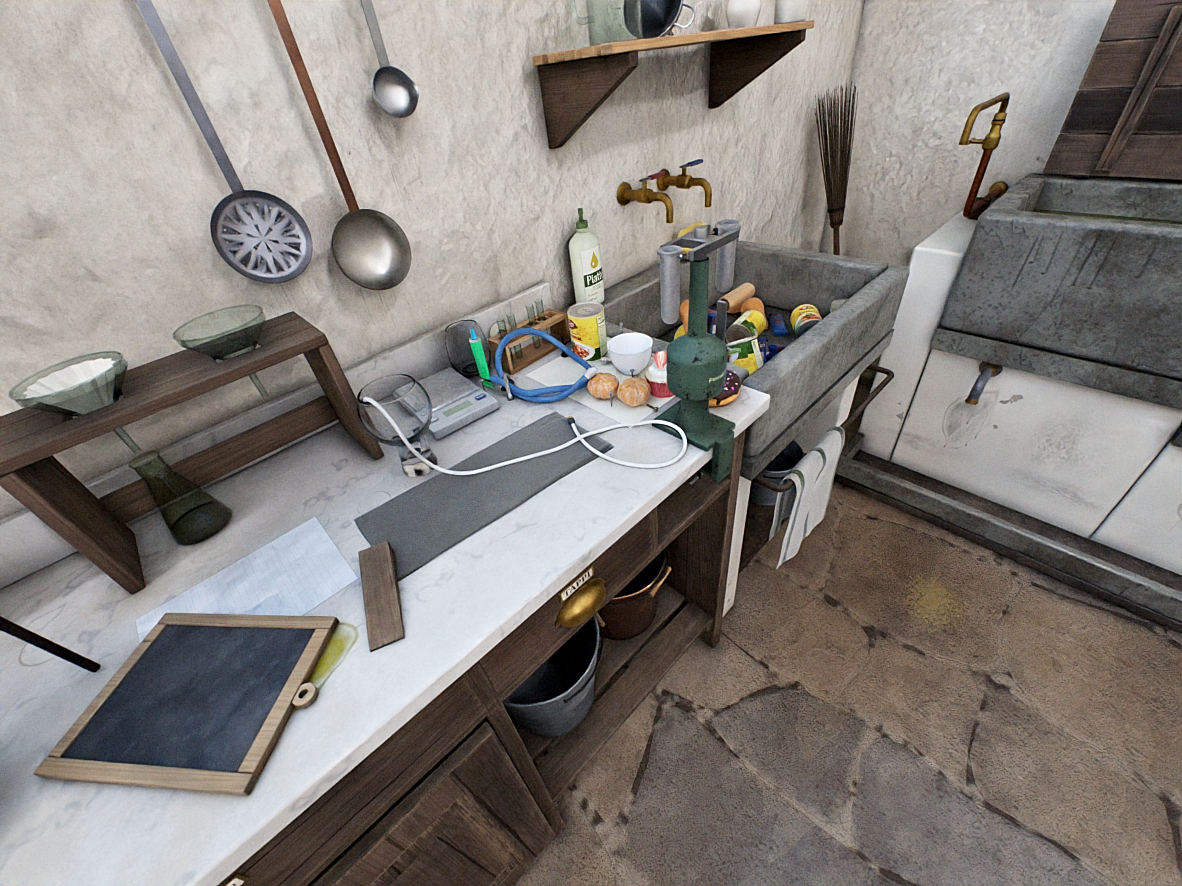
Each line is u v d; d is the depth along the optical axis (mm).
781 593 1515
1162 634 1291
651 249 1400
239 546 703
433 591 603
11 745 506
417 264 945
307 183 770
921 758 1139
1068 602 1388
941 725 1185
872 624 1406
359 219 821
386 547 636
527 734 1126
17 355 625
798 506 1111
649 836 1079
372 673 526
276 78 694
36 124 562
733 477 975
